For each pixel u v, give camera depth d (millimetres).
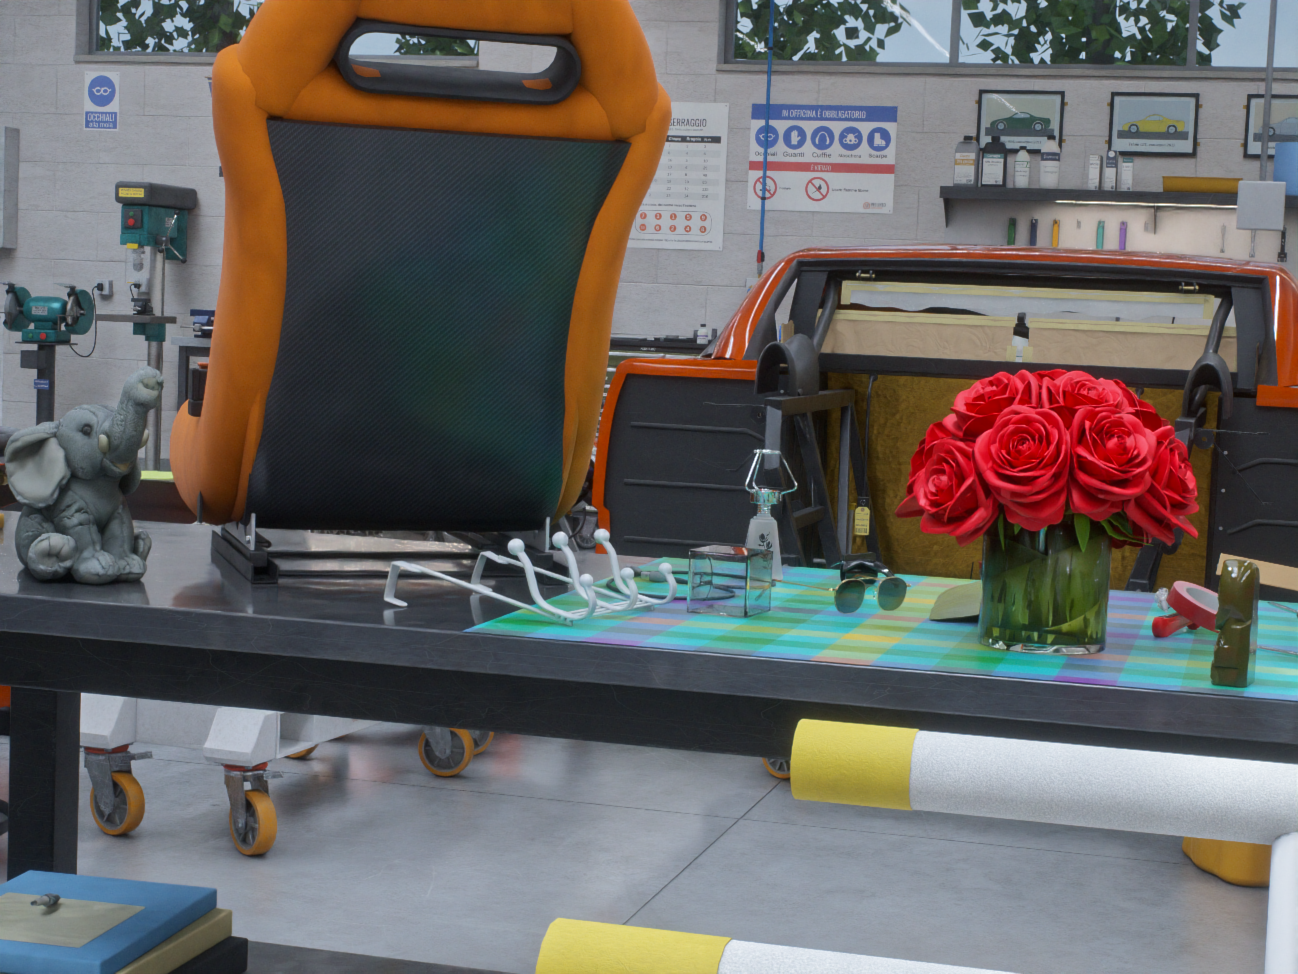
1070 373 2550
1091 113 10369
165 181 11604
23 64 11773
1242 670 2352
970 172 10306
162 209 11223
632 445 5549
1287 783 1317
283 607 2653
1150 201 10024
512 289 2857
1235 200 9929
